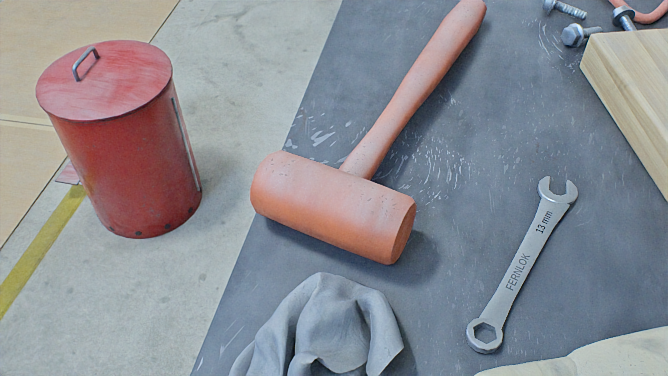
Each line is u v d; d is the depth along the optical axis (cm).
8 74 207.8
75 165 140.7
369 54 57.8
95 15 234.1
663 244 41.3
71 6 239.2
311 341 33.3
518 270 39.4
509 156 47.6
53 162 176.5
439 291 39.0
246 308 38.4
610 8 62.9
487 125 50.3
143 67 134.8
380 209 37.5
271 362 33.3
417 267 40.3
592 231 42.2
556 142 48.7
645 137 45.8
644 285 39.0
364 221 37.5
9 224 160.1
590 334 36.6
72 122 125.8
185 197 155.6
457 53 54.3
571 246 41.3
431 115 51.3
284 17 231.7
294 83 202.2
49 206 165.2
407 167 47.0
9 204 165.2
